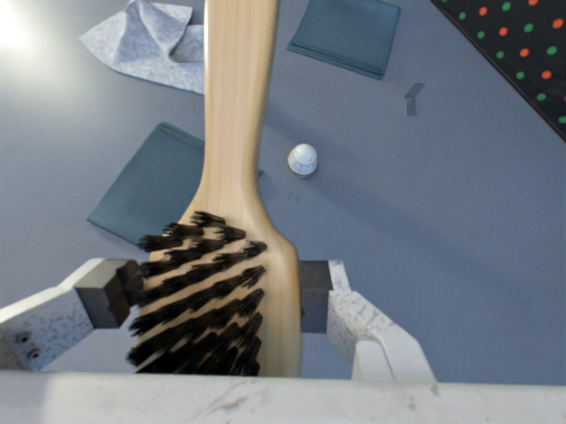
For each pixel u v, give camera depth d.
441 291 0.415
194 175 0.429
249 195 0.096
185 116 0.465
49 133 0.437
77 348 0.356
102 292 0.078
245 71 0.101
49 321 0.073
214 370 0.077
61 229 0.396
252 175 0.099
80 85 0.466
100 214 0.399
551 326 0.413
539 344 0.404
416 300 0.408
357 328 0.065
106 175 0.425
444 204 0.457
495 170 0.484
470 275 0.426
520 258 0.440
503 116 0.519
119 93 0.467
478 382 0.383
